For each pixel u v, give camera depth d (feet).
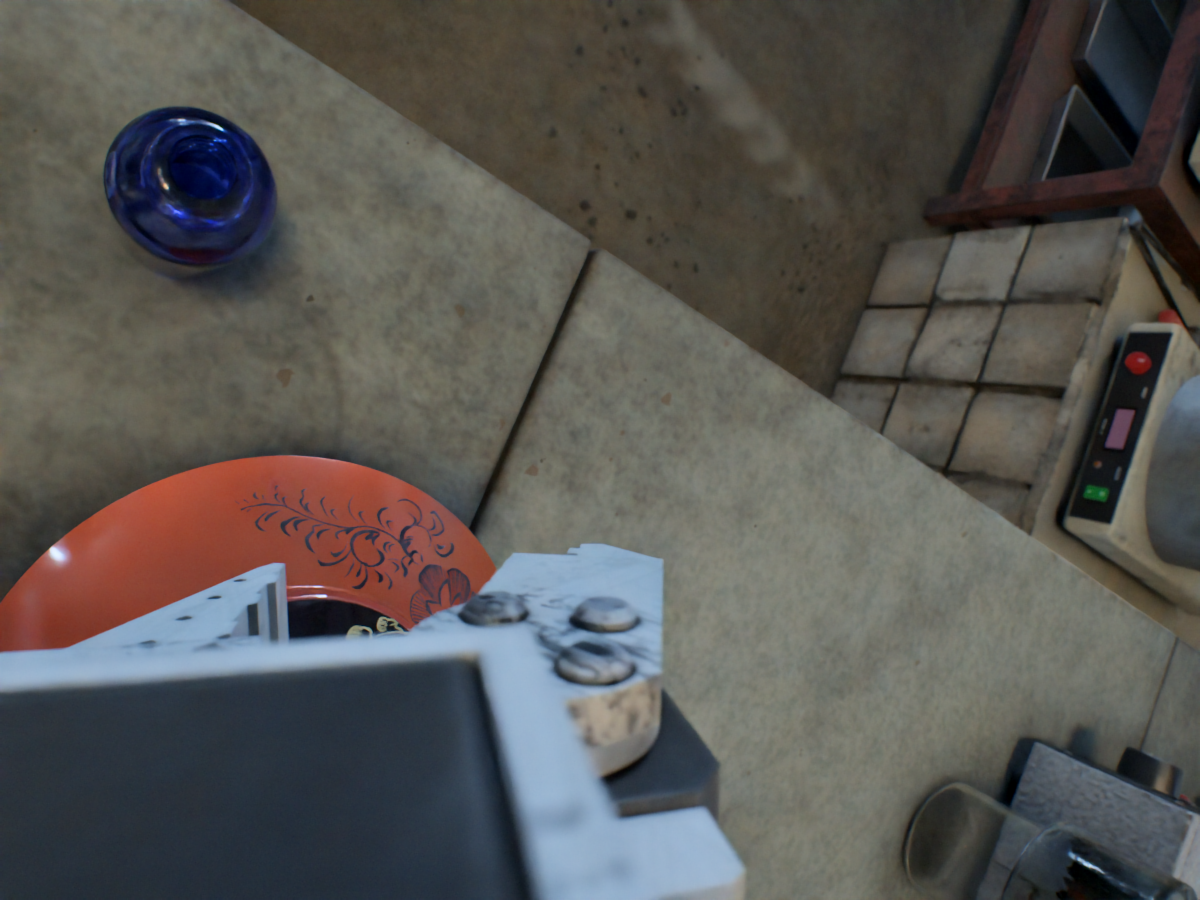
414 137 0.769
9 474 0.632
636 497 0.970
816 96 4.721
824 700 1.213
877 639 1.262
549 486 0.903
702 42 4.236
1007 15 5.595
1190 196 4.300
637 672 0.187
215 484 0.514
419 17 3.433
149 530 0.491
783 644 1.146
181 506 0.502
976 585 1.393
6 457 0.629
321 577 0.520
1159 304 4.097
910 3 5.048
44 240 0.624
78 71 0.620
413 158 0.771
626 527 0.968
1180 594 4.120
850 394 4.967
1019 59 5.206
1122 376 3.717
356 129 0.739
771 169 4.610
